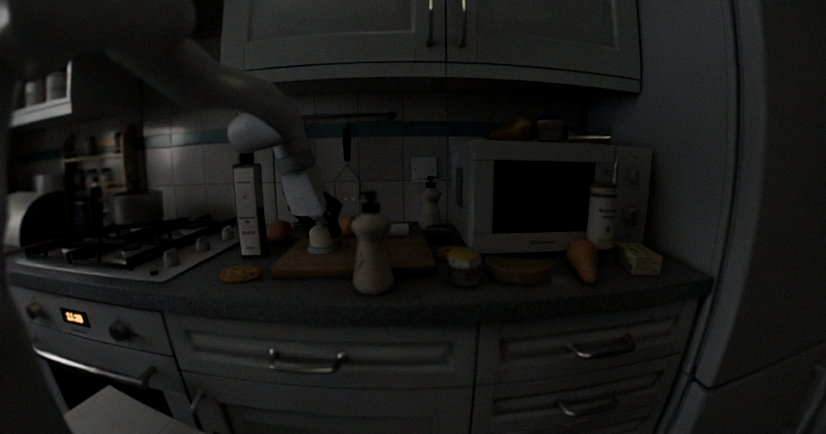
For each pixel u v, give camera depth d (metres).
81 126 0.923
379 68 0.669
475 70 0.678
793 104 0.370
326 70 0.664
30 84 0.653
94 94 0.712
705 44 0.477
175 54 0.305
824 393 0.481
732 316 0.437
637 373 0.527
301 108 0.970
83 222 0.818
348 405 0.507
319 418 0.518
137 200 0.771
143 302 0.447
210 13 0.739
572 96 0.980
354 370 0.496
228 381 0.492
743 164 0.426
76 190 0.918
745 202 0.424
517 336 0.495
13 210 0.602
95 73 0.703
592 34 0.671
